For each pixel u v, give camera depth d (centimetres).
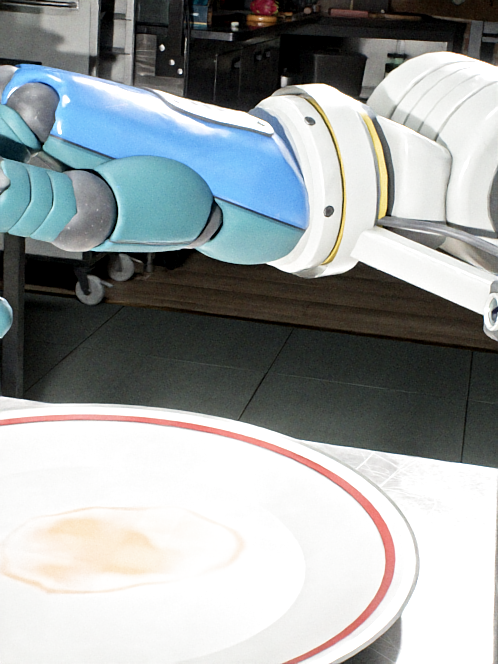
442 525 59.7
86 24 366.0
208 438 64.1
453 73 43.7
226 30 409.9
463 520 60.4
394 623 50.5
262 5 500.9
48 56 371.1
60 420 64.6
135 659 45.7
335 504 57.9
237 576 52.3
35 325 369.3
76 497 58.5
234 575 52.4
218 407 314.6
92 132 34.0
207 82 442.1
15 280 272.4
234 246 38.4
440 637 49.7
